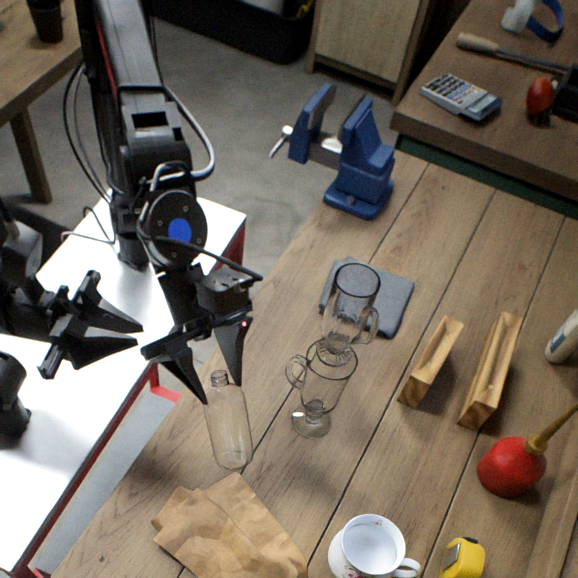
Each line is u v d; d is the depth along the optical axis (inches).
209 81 107.75
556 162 44.66
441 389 34.88
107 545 28.95
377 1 96.16
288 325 36.13
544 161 44.60
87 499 55.18
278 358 34.94
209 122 102.41
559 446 33.73
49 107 100.75
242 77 109.12
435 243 40.44
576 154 45.31
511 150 44.88
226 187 95.29
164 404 60.55
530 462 29.57
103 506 29.85
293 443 32.40
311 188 96.84
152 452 31.45
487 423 34.04
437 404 34.36
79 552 28.68
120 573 28.37
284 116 104.88
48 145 96.38
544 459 30.14
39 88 56.26
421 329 36.85
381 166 38.28
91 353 23.59
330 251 39.28
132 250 37.14
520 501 31.91
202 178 20.71
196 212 19.37
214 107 104.42
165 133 20.03
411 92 47.24
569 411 26.38
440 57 49.87
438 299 38.11
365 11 98.12
